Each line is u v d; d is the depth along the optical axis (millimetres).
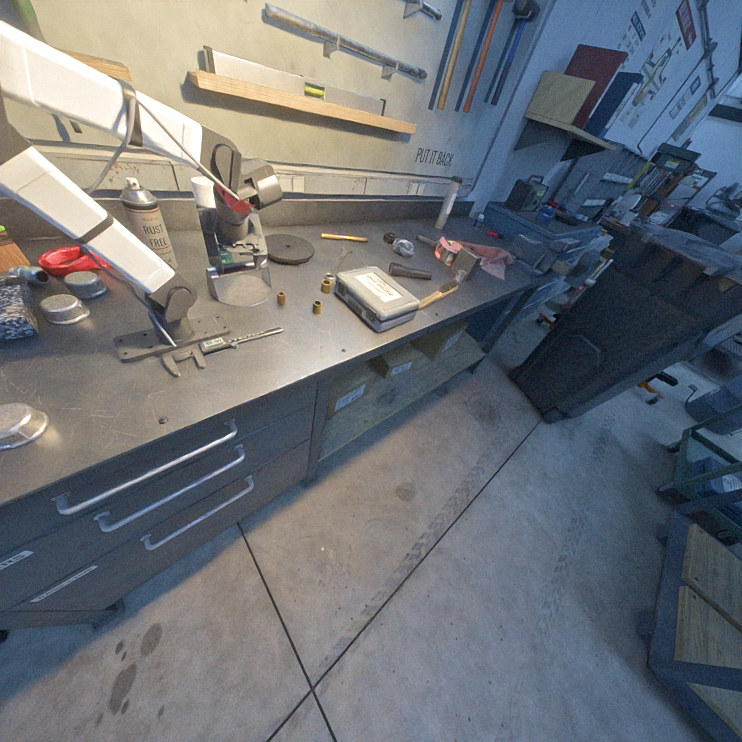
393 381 1555
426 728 868
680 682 1034
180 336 537
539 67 1372
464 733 880
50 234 678
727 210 5710
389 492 1345
